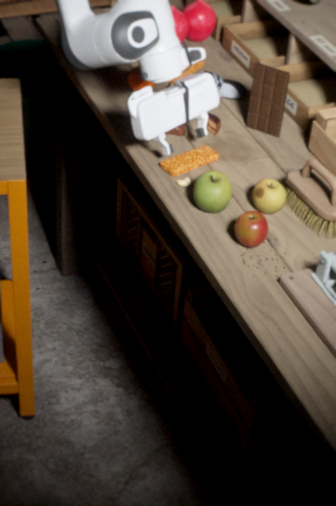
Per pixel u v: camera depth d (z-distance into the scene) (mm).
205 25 2207
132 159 1871
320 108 1951
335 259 1547
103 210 3046
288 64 2094
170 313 2438
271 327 1514
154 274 2475
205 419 2201
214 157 1862
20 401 2305
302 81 2112
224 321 2421
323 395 1407
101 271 2604
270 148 1921
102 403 2416
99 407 2405
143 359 2546
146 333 2410
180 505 2188
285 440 2141
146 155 1873
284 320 1529
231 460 2112
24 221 1954
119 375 2495
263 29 2261
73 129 2467
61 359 2526
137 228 2540
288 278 1579
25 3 3546
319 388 1417
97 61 1719
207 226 1708
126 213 2583
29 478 2219
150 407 2416
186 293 2355
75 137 2486
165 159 1866
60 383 2460
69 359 2528
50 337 2588
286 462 2117
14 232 1968
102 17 1685
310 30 2017
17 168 1889
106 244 2677
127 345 2583
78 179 2577
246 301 1558
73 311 2673
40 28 2297
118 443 2319
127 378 2489
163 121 1782
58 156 2536
